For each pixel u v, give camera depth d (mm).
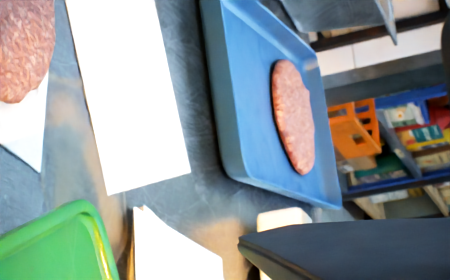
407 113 3789
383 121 3779
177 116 634
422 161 4366
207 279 604
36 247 327
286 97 861
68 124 488
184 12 692
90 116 514
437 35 2773
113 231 511
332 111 3140
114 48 561
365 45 2853
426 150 4316
